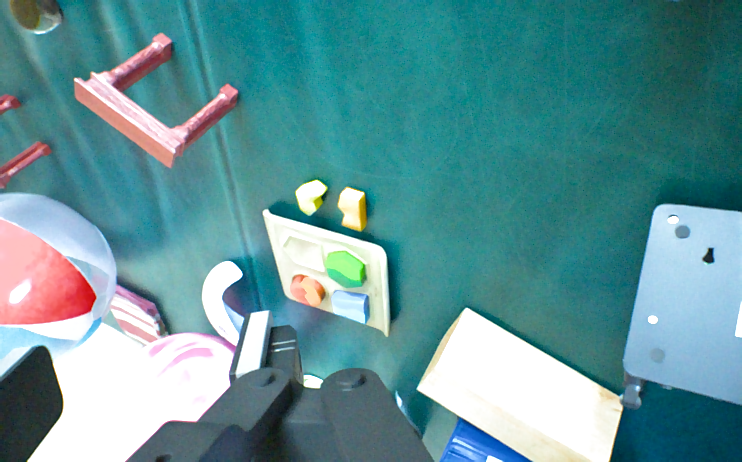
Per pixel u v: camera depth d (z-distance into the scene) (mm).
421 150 541
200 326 1160
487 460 744
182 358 986
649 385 612
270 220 716
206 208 817
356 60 507
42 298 910
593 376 648
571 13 390
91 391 1645
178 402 939
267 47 548
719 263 413
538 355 652
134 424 935
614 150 445
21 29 736
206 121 593
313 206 657
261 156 668
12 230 904
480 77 458
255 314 152
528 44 420
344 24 487
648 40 378
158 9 584
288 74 560
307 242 717
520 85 446
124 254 1097
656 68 388
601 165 460
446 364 624
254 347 132
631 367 431
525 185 510
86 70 723
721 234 415
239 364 125
